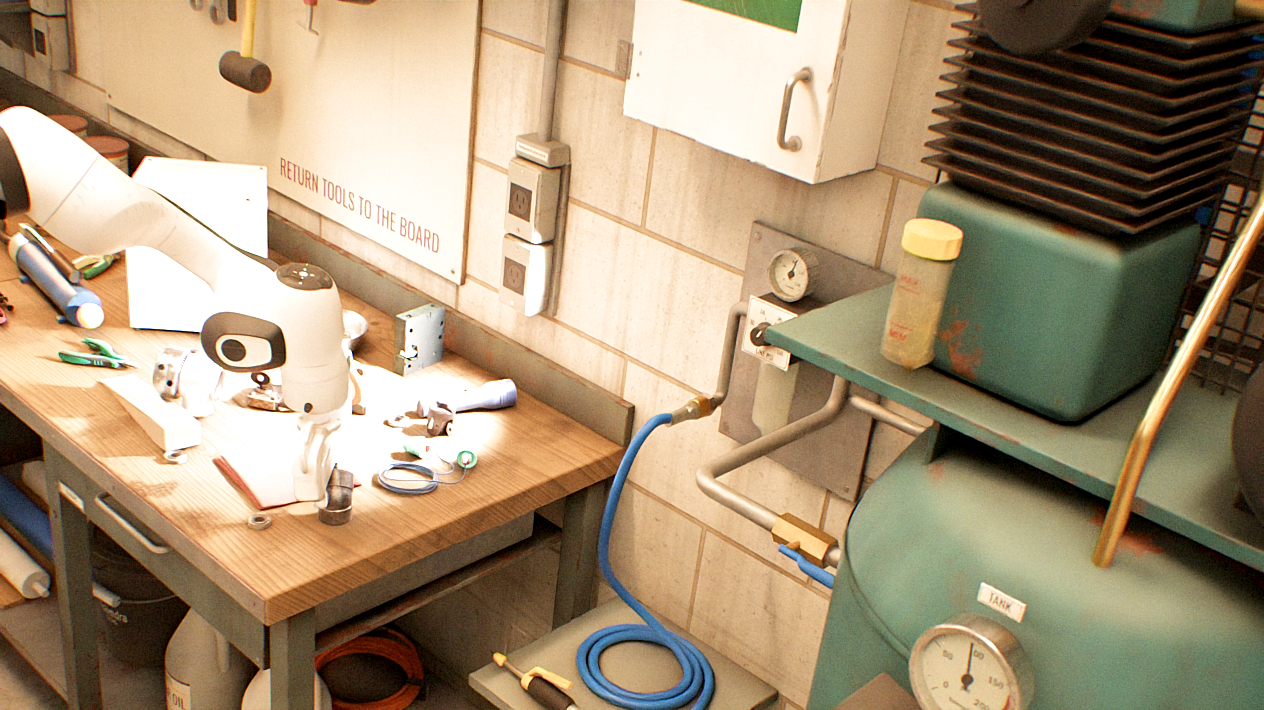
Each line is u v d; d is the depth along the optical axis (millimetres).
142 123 2989
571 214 2134
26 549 2910
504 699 2008
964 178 1173
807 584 2003
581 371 2218
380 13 2300
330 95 2461
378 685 2669
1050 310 1134
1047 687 1067
